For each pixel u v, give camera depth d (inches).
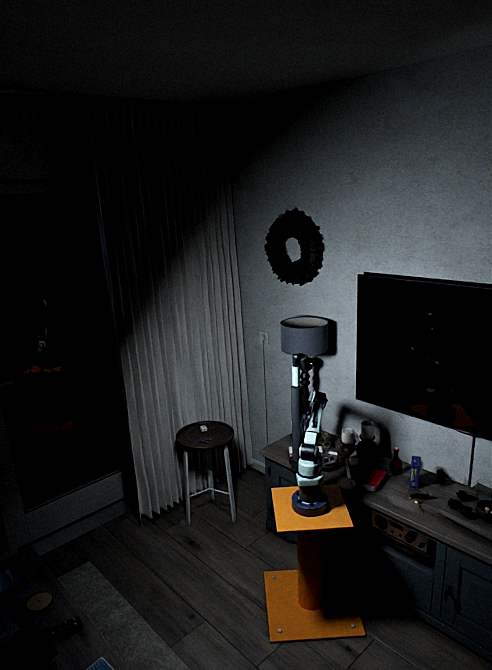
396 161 93.05
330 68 87.38
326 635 90.03
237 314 135.50
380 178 96.32
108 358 125.52
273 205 118.47
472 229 85.73
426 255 93.12
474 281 87.60
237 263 132.77
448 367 92.49
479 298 85.22
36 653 67.35
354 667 84.19
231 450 141.75
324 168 105.32
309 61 81.87
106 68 79.53
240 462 146.22
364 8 58.62
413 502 92.24
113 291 110.49
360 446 106.17
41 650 67.67
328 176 105.06
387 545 95.79
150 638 91.28
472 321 87.07
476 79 79.62
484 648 83.11
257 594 100.92
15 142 95.80
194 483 132.94
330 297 112.39
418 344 96.01
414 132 89.19
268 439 140.58
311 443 87.95
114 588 103.63
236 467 144.61
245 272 131.29
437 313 91.60
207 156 119.74
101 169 102.62
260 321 131.48
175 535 120.06
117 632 92.91
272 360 131.61
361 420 114.09
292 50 74.88
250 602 99.00
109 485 131.72
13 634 69.50
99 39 64.94
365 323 104.03
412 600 92.33
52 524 122.26
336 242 107.60
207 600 100.05
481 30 69.46
